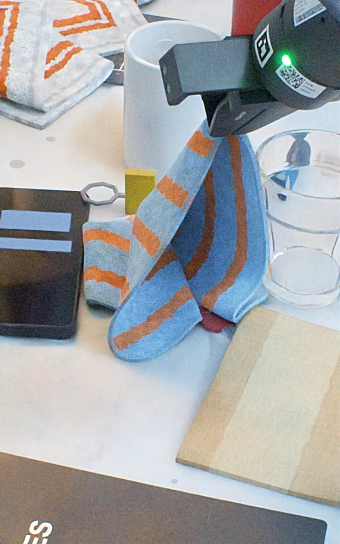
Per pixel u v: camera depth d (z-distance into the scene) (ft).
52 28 3.742
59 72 3.666
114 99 3.638
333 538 2.411
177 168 2.799
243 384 2.713
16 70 3.576
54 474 2.449
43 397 2.674
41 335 2.812
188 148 2.776
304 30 2.207
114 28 3.894
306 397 2.695
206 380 2.742
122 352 2.783
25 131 3.482
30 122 3.498
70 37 3.818
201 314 2.894
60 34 3.742
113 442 2.583
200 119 3.201
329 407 2.673
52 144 3.437
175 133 3.205
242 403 2.670
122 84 3.693
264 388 2.709
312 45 2.207
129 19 3.939
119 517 2.373
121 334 2.820
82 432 2.600
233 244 2.924
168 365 2.773
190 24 3.313
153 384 2.724
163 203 2.814
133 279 2.794
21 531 2.332
